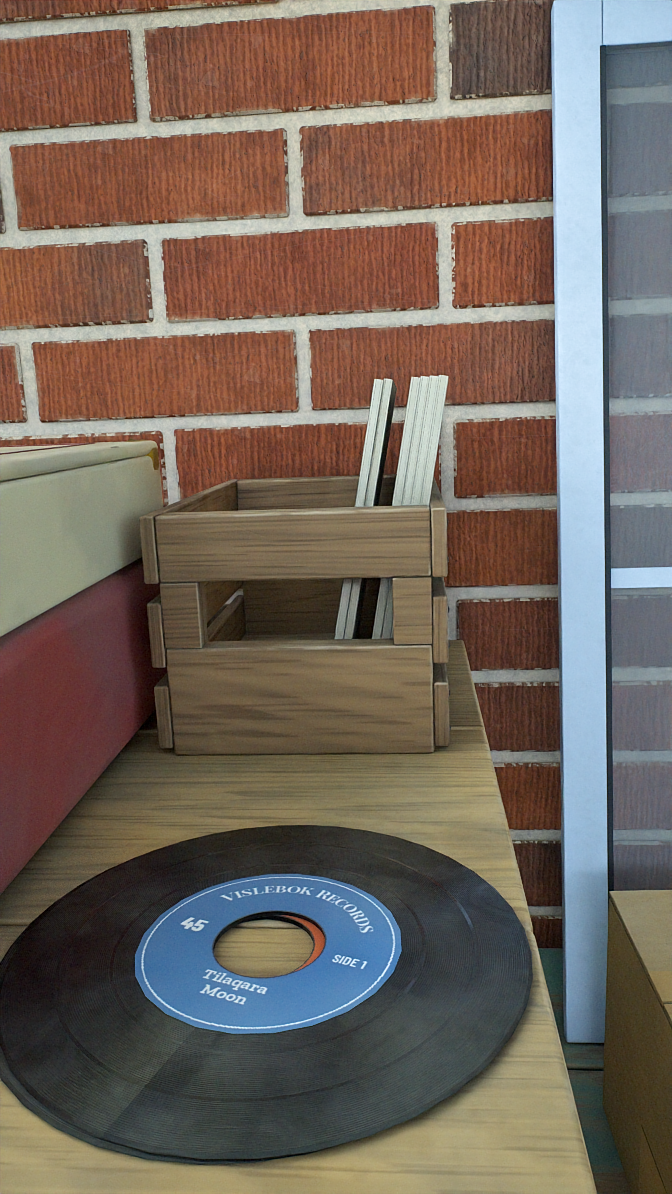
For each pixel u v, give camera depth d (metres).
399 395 0.662
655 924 0.502
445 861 0.346
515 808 0.728
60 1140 0.223
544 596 0.691
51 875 0.354
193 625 0.456
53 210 0.652
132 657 0.470
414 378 0.444
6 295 0.668
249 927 0.316
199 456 0.684
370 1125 0.220
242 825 0.390
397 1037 0.251
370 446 0.453
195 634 0.457
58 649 0.372
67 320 0.669
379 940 0.296
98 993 0.275
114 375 0.676
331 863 0.348
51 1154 0.219
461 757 0.456
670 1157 0.432
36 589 0.351
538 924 0.751
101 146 0.640
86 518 0.407
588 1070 0.606
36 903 0.334
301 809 0.404
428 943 0.294
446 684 0.453
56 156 0.644
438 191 0.629
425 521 0.435
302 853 0.357
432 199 0.630
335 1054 0.245
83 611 0.405
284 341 0.660
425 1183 0.207
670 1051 0.427
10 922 0.324
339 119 0.626
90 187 0.647
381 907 0.316
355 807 0.404
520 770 0.720
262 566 0.446
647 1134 0.470
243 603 0.679
